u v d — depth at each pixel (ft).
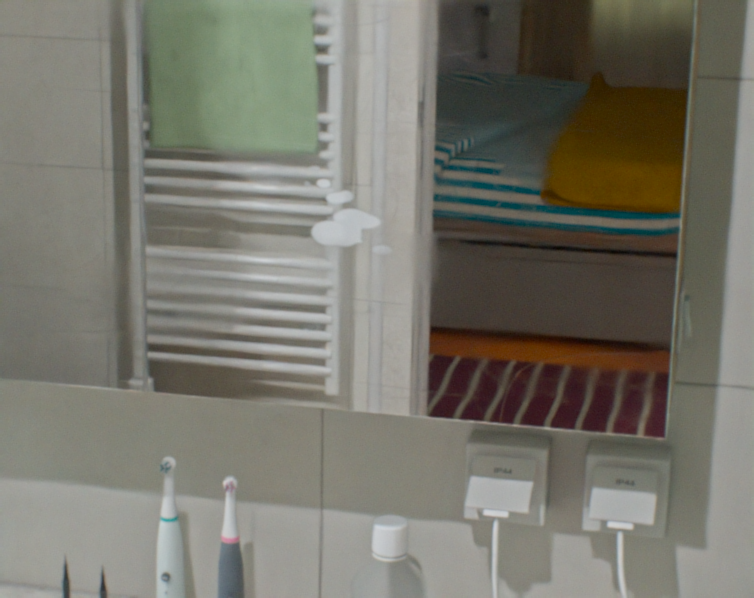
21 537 6.326
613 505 5.494
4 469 6.264
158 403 6.063
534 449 5.663
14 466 6.252
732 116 5.382
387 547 5.688
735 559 5.770
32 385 6.149
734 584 5.794
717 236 5.491
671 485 5.747
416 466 5.920
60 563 6.321
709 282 5.536
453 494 5.920
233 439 6.040
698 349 5.602
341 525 6.040
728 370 5.600
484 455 5.674
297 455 6.005
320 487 6.022
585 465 5.791
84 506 6.236
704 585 5.818
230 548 5.750
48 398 6.149
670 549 5.808
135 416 6.096
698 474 5.717
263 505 6.085
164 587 5.882
